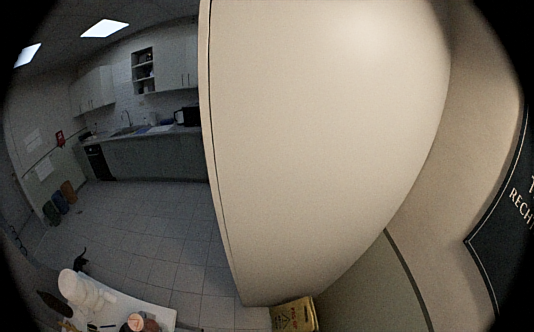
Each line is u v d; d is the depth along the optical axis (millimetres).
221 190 336
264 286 723
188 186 2387
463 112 166
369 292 498
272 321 945
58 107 1089
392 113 251
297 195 357
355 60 198
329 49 191
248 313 1034
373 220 453
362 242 534
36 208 702
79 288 255
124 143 1879
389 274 419
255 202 361
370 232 497
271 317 1013
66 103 1277
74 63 1048
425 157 319
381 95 231
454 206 216
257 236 439
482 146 124
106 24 681
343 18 155
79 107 1511
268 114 252
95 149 1817
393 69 199
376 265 504
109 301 385
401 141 289
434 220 280
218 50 187
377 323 376
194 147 2055
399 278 364
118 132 2087
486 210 109
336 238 486
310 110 251
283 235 444
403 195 399
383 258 473
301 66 208
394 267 404
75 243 1075
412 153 309
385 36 162
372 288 488
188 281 1210
